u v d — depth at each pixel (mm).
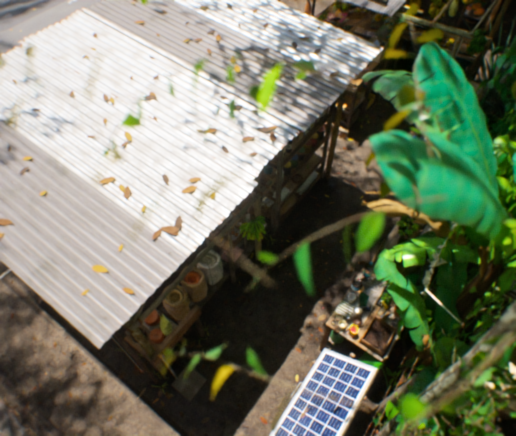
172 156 3356
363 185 6097
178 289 4354
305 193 5786
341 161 6403
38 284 2674
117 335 3229
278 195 4840
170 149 3413
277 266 5286
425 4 9387
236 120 3641
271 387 4392
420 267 5239
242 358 4582
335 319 4028
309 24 4563
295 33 4466
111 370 4527
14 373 4525
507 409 4030
